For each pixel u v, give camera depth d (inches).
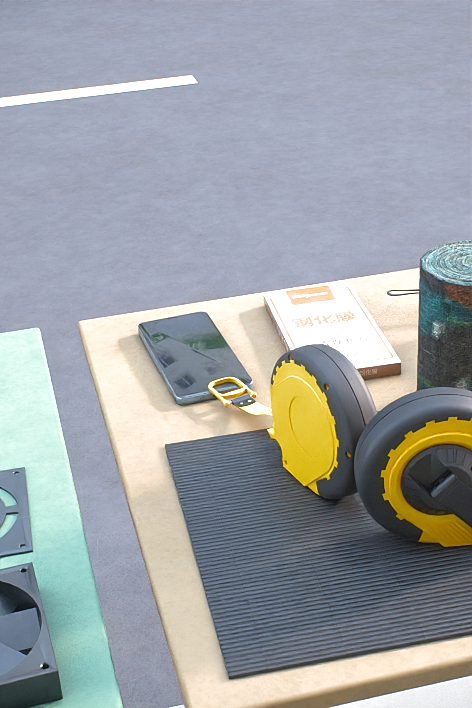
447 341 39.74
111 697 30.97
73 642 32.89
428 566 34.75
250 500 38.11
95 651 32.52
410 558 35.12
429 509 34.54
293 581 34.48
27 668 30.67
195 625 33.23
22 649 32.29
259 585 34.41
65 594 34.70
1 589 34.00
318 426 36.62
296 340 46.58
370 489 34.46
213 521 37.23
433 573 34.46
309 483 38.17
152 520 37.65
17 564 36.06
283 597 33.89
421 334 40.85
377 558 35.20
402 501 34.65
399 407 33.96
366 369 44.51
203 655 32.16
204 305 51.02
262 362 46.32
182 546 36.39
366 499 34.68
